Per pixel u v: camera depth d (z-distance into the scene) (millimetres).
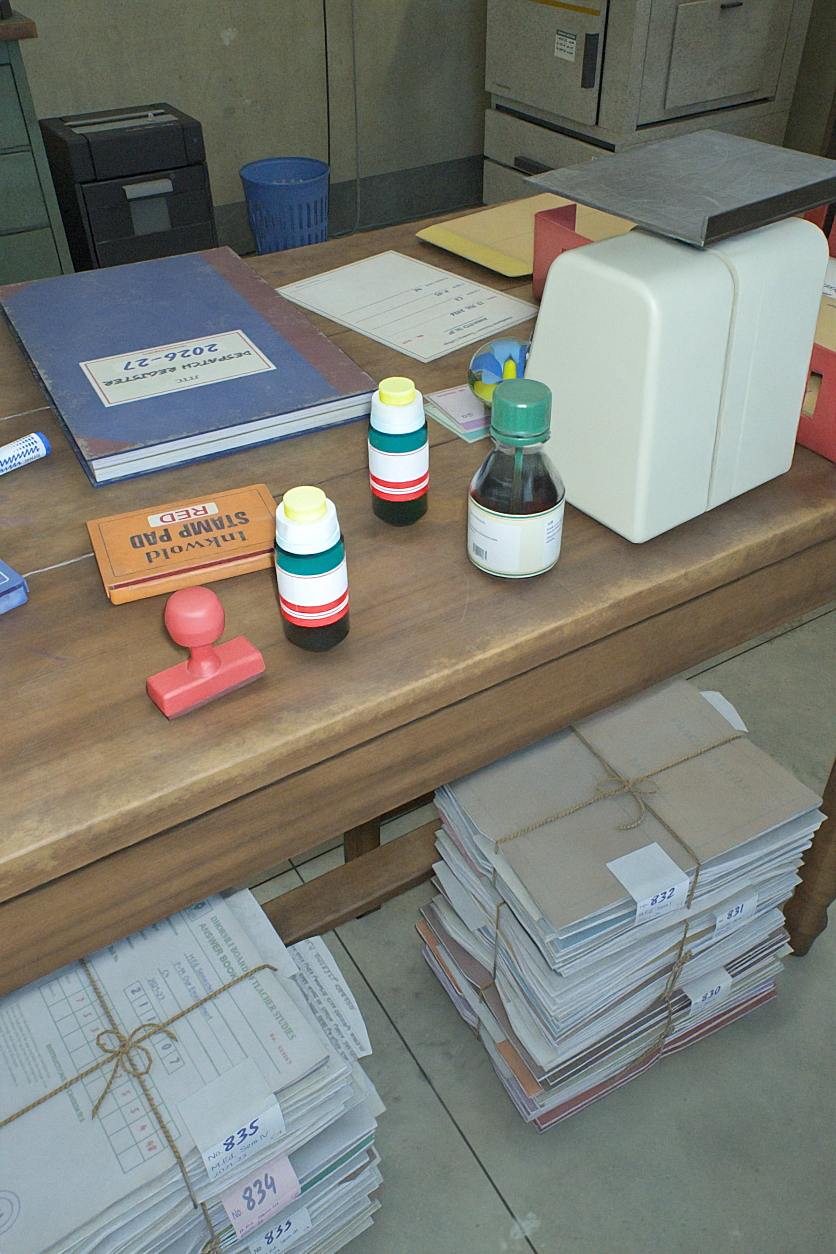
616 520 615
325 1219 955
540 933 902
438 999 1223
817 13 2911
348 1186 953
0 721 514
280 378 756
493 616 571
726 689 1629
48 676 539
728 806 983
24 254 2229
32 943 554
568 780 1014
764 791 995
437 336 860
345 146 3175
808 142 3065
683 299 537
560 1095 1066
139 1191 749
